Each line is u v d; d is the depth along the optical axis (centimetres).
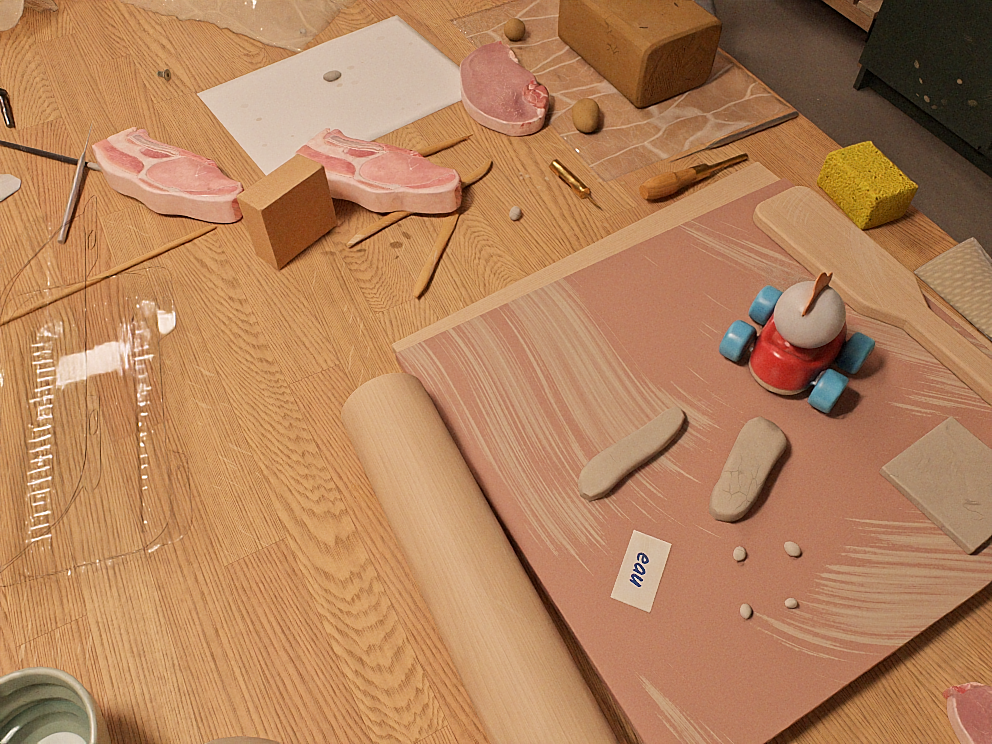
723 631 50.1
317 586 54.1
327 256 71.7
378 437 53.9
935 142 203.1
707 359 62.3
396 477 52.2
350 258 71.5
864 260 66.4
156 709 49.6
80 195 76.5
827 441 58.0
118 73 87.7
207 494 58.1
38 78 87.3
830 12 237.5
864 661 49.0
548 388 60.8
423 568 49.5
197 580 54.4
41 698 46.0
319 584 54.1
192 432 61.1
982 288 66.8
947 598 51.3
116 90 85.9
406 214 74.1
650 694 48.0
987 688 48.8
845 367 60.2
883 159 72.7
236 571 54.7
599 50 83.9
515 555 50.6
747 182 75.5
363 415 55.2
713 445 57.9
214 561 55.1
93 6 95.5
